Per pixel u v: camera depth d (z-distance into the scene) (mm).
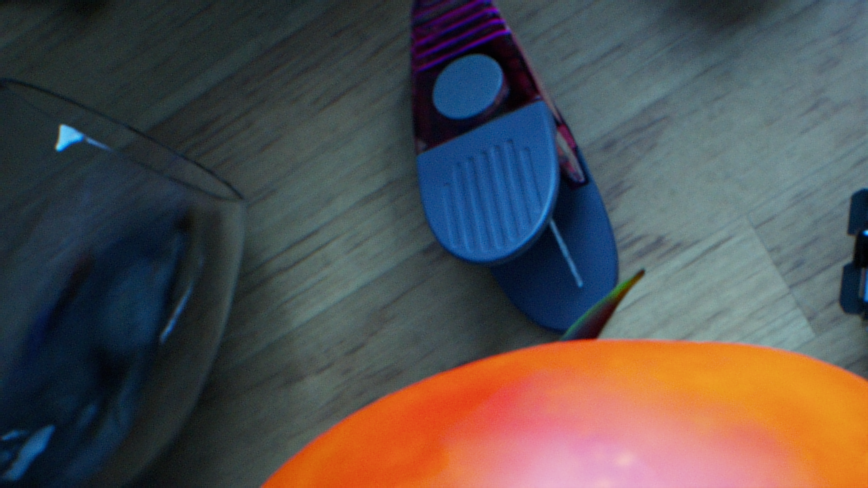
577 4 378
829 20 367
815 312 373
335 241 394
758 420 65
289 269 397
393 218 391
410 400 69
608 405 64
